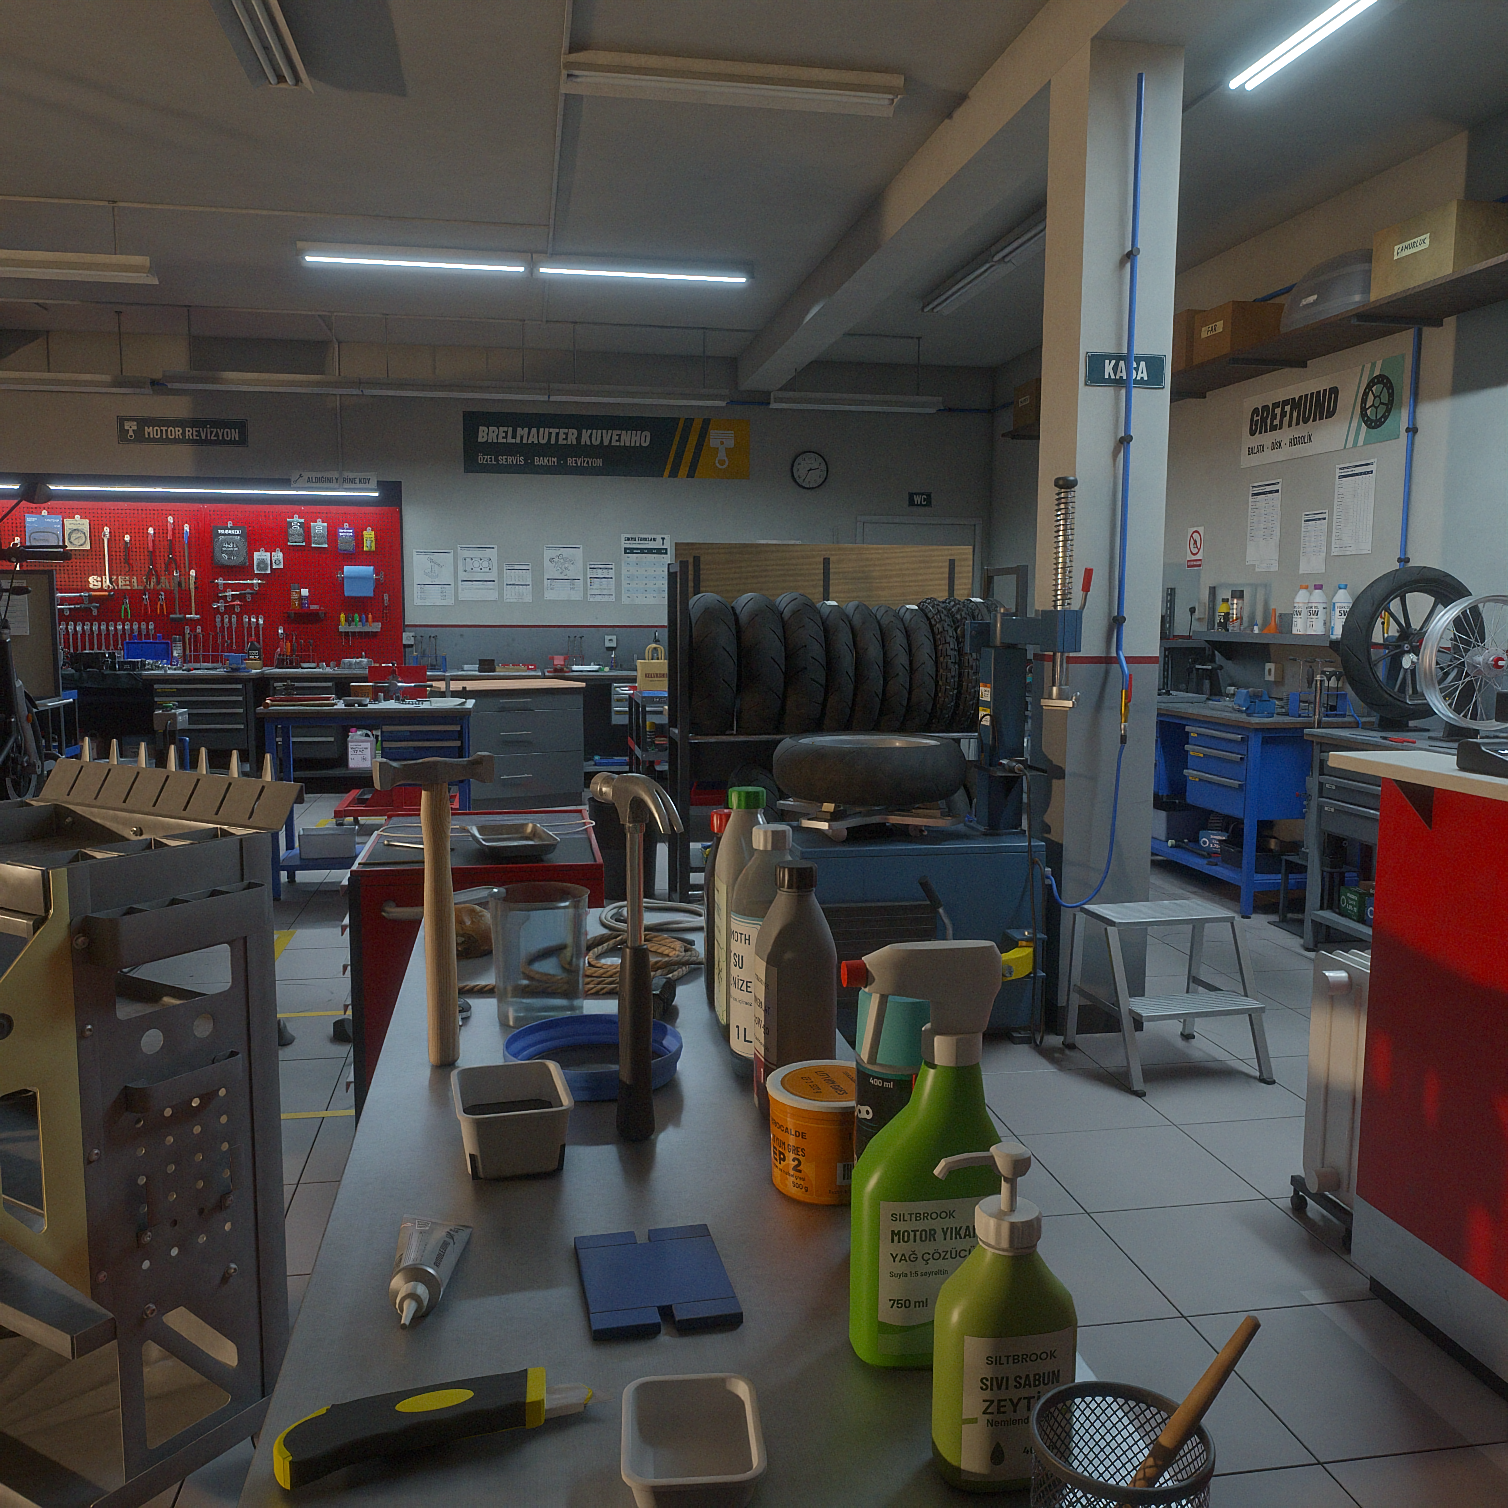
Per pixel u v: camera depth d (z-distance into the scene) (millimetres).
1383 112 5134
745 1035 1317
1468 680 4844
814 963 1180
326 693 9421
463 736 6189
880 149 5583
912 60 4673
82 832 2248
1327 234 6240
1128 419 4020
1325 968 2950
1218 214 6472
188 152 5672
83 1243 1775
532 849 2494
